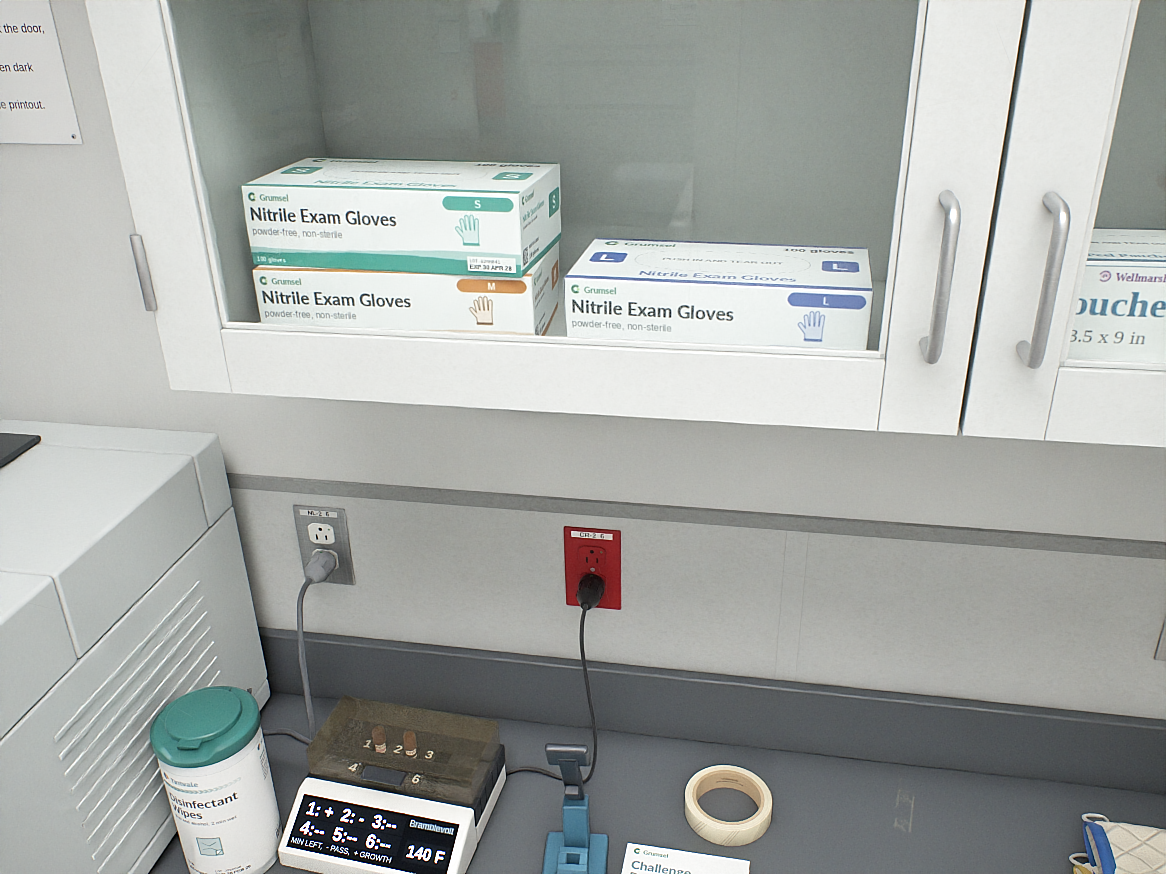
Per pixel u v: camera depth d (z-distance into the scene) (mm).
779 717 1243
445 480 1204
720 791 1208
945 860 1110
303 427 1209
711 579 1195
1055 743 1184
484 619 1285
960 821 1158
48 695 920
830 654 1210
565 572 1227
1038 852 1117
